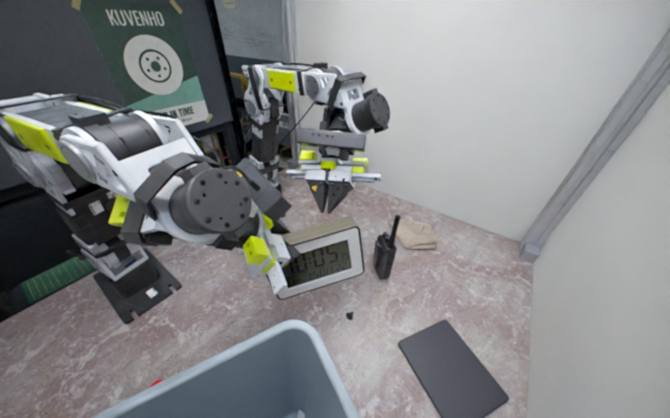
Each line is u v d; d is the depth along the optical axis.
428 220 0.854
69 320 0.548
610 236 0.418
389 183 0.950
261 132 0.674
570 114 0.566
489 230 0.814
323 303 0.594
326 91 0.458
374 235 0.788
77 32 0.830
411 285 0.640
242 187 0.244
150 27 0.979
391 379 0.470
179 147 0.248
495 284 0.648
